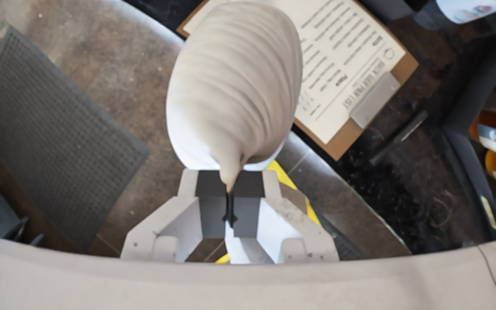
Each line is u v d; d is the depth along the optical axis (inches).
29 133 55.39
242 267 2.28
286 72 7.03
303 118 16.55
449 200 18.73
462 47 14.50
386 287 2.12
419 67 15.44
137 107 55.92
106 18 47.92
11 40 45.94
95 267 2.10
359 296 2.06
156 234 2.84
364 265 2.34
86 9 46.02
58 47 48.73
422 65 15.37
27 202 62.28
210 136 4.23
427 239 19.79
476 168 15.09
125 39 50.50
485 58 14.40
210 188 3.55
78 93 53.47
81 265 2.09
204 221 3.67
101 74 52.83
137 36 50.52
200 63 5.91
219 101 4.86
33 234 65.74
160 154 59.50
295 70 7.87
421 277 2.19
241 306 1.97
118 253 67.51
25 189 60.56
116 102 55.27
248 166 8.33
